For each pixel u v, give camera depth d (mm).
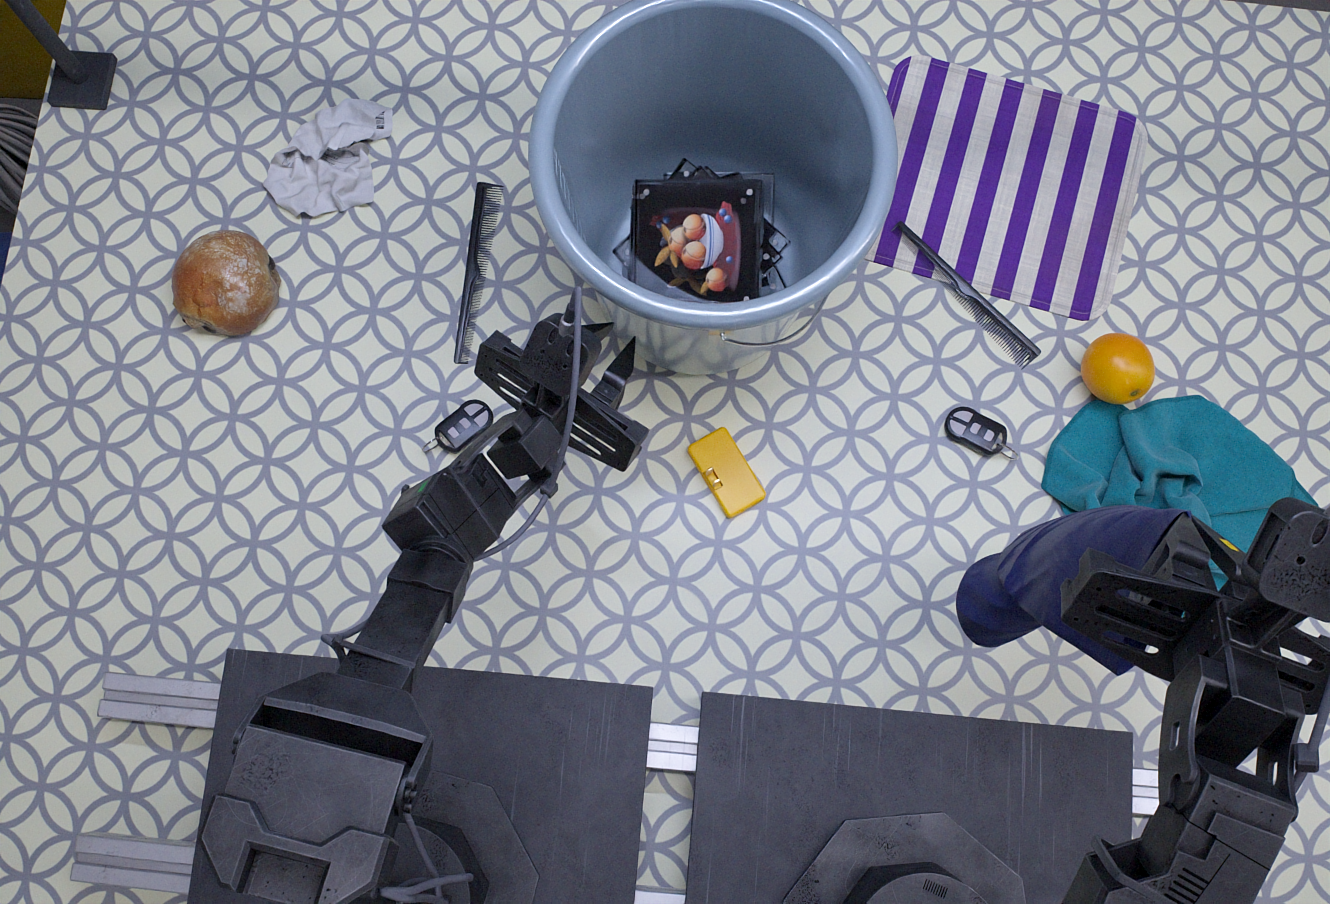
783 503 1178
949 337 1215
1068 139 1259
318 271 1225
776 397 1201
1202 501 1171
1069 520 895
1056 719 1137
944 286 1224
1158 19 1292
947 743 1086
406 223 1237
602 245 1224
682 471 1184
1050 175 1250
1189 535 696
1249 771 1128
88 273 1223
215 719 1087
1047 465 1183
